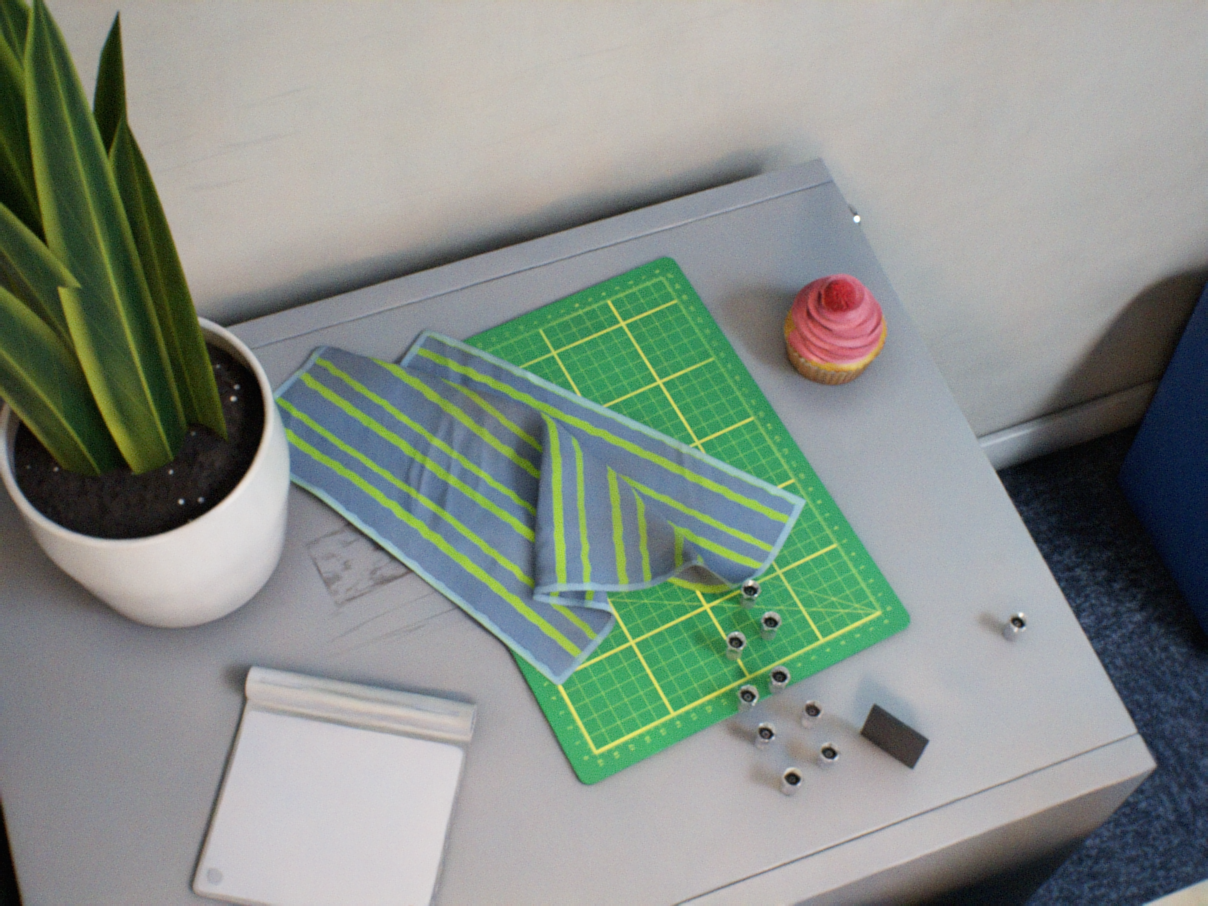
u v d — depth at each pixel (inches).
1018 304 61.37
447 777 36.92
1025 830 38.33
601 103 43.16
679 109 44.52
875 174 50.60
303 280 44.94
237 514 34.81
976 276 58.38
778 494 40.51
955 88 48.28
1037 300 61.65
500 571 39.32
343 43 38.08
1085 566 71.09
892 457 41.30
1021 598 39.51
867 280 43.89
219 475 35.24
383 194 43.11
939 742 37.72
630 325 42.87
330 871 35.85
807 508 40.39
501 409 41.06
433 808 36.57
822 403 42.02
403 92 40.16
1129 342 67.82
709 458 40.96
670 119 44.75
